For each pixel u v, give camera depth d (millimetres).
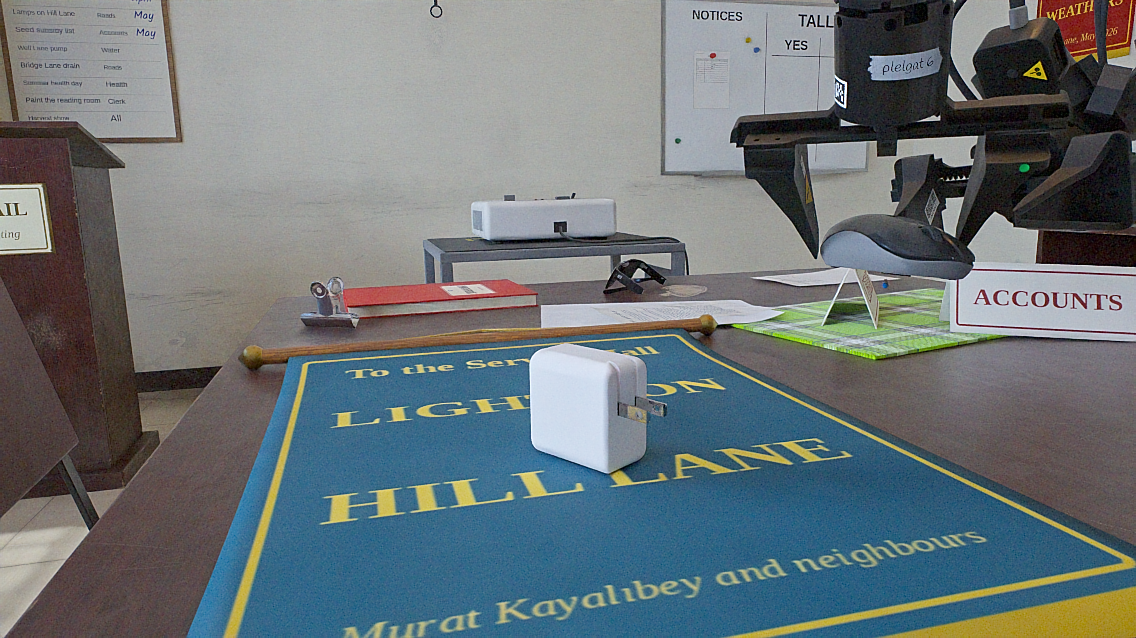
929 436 503
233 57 3442
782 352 762
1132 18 3146
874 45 372
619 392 438
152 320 3540
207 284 3575
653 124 4014
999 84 522
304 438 524
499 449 493
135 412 2677
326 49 3537
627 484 430
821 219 4374
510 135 3827
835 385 634
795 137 426
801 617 295
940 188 550
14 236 2223
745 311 978
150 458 494
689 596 312
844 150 4317
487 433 526
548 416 464
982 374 659
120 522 397
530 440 509
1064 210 466
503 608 306
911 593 310
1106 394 590
